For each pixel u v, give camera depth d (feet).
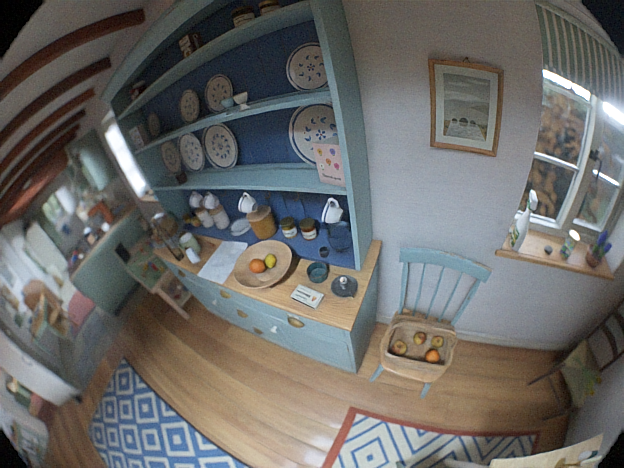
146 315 7.030
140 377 5.097
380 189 2.895
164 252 4.594
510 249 2.487
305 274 3.341
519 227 2.262
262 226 3.781
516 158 1.685
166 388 4.847
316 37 1.717
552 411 2.000
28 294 5.131
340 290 3.000
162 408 4.342
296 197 3.610
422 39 1.365
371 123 2.300
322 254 3.353
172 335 6.228
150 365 5.442
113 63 2.633
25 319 4.119
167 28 1.358
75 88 2.536
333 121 2.396
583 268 1.719
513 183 1.887
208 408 4.402
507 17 0.680
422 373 3.076
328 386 4.526
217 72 2.399
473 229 2.600
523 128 1.423
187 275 4.630
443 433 3.038
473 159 2.002
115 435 3.362
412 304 4.413
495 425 2.654
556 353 2.988
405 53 1.556
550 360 2.976
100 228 6.895
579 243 2.013
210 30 1.884
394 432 3.401
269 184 2.784
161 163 4.351
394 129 2.231
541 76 0.905
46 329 5.933
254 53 2.058
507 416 2.659
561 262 1.997
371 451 3.202
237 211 4.609
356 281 3.021
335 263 3.291
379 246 3.428
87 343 6.264
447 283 3.536
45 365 3.723
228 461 3.308
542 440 1.611
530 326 3.155
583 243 1.968
